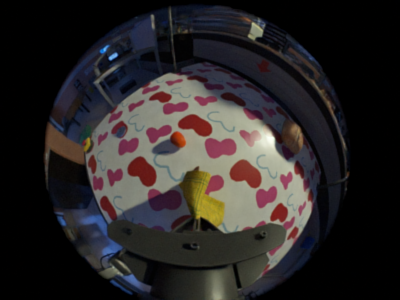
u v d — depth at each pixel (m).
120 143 0.370
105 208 0.273
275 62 0.276
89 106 1.616
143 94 0.471
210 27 0.272
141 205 0.297
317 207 0.438
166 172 0.337
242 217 0.290
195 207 0.101
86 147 0.313
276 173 0.338
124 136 0.381
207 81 0.504
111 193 0.300
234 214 0.295
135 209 0.290
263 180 0.330
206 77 0.522
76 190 0.477
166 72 1.410
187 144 0.369
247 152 0.364
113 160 0.345
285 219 0.267
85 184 0.663
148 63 1.428
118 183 0.316
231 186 0.325
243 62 0.489
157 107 0.428
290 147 0.347
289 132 0.324
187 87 0.478
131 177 0.327
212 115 0.413
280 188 0.317
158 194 0.313
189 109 0.422
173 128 0.390
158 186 0.322
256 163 0.351
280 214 0.279
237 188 0.323
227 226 0.281
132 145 0.367
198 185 0.119
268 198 0.307
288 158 0.359
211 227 0.082
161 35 0.524
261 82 0.537
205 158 0.354
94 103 1.608
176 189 0.321
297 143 0.305
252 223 0.279
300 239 0.554
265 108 0.451
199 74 0.536
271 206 0.296
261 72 0.456
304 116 0.388
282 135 0.364
